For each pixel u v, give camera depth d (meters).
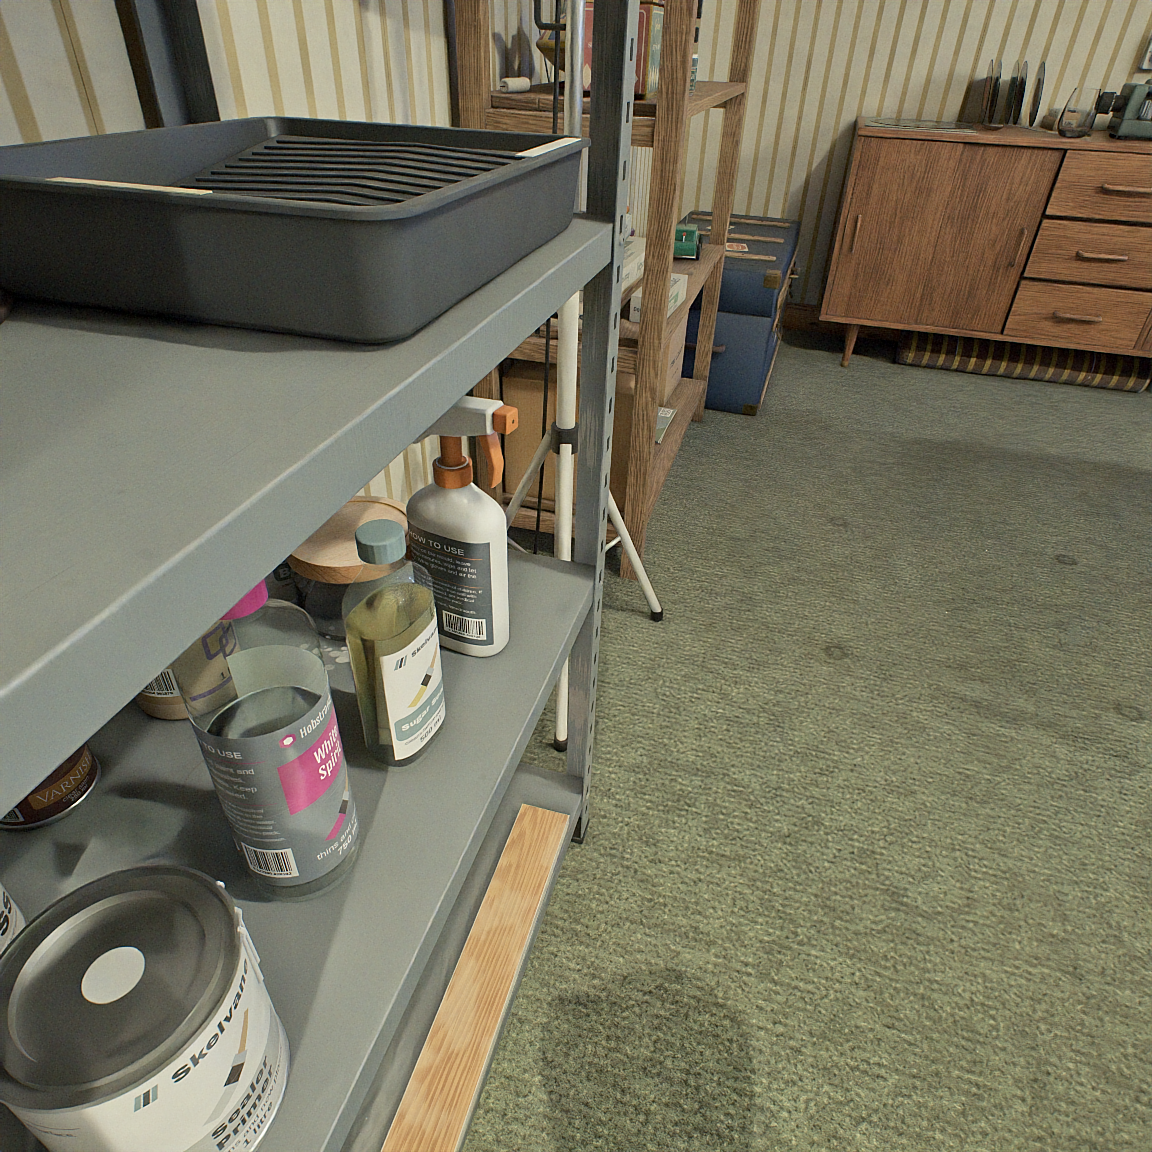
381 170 0.545
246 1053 0.374
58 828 0.558
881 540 1.781
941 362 2.687
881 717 1.314
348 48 0.947
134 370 0.334
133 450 0.272
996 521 1.869
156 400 0.308
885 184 2.335
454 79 1.220
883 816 1.146
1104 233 2.245
